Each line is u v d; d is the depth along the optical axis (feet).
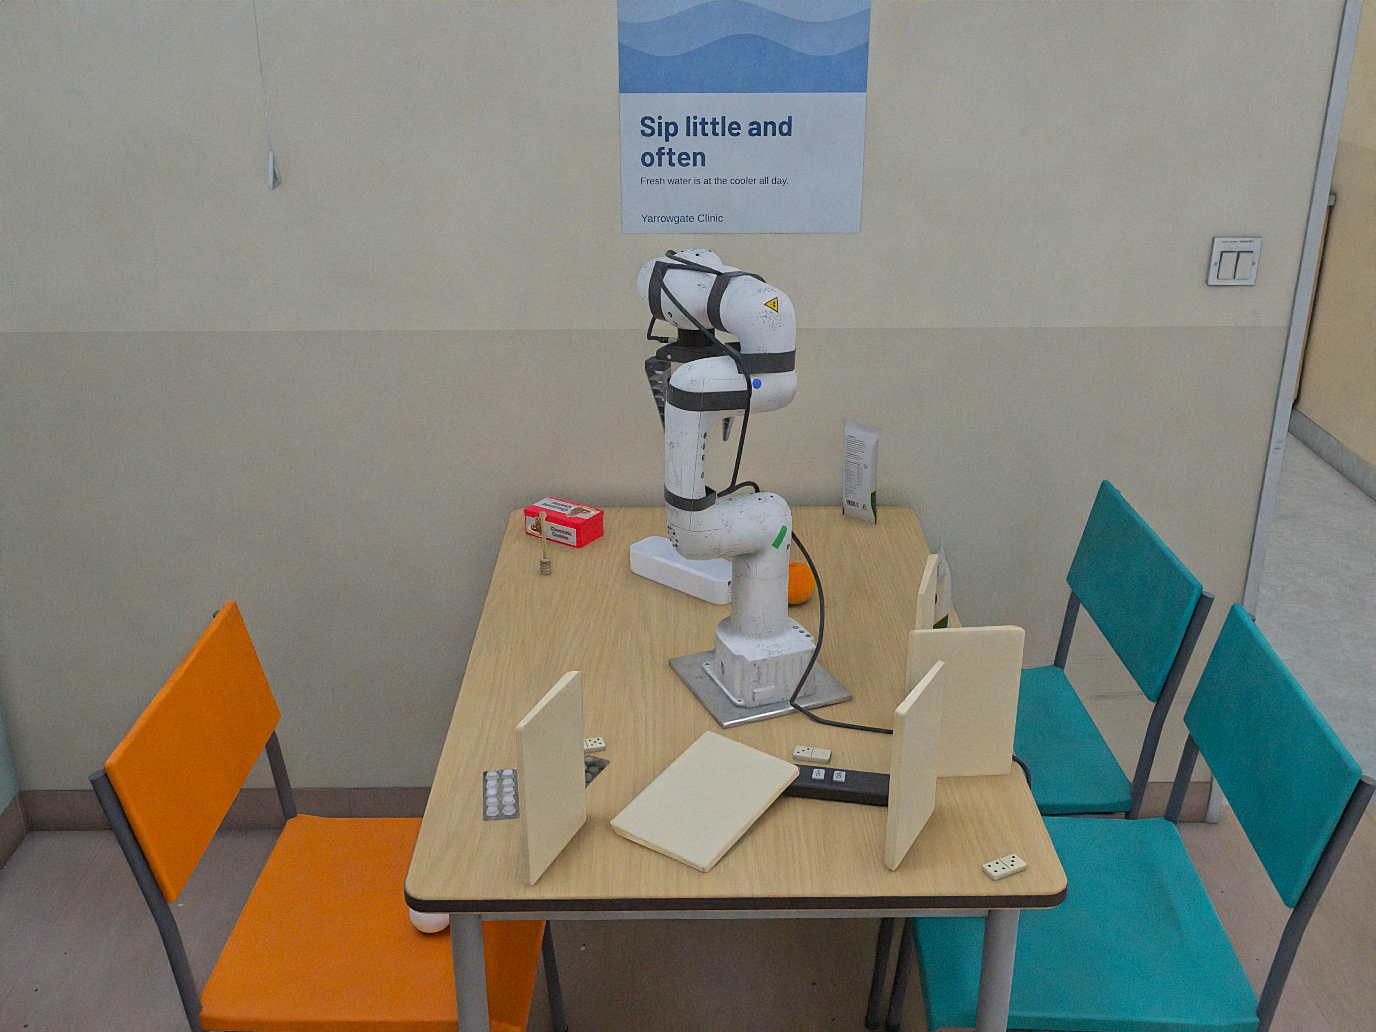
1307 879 5.508
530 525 8.113
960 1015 5.854
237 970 6.094
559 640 6.922
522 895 5.079
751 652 6.222
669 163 7.801
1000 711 5.679
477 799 5.644
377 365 8.251
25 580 8.782
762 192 7.869
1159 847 6.907
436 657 9.026
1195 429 8.457
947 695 5.634
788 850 5.323
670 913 5.313
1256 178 7.868
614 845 5.355
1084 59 7.607
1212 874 9.042
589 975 8.174
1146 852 6.885
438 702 9.158
